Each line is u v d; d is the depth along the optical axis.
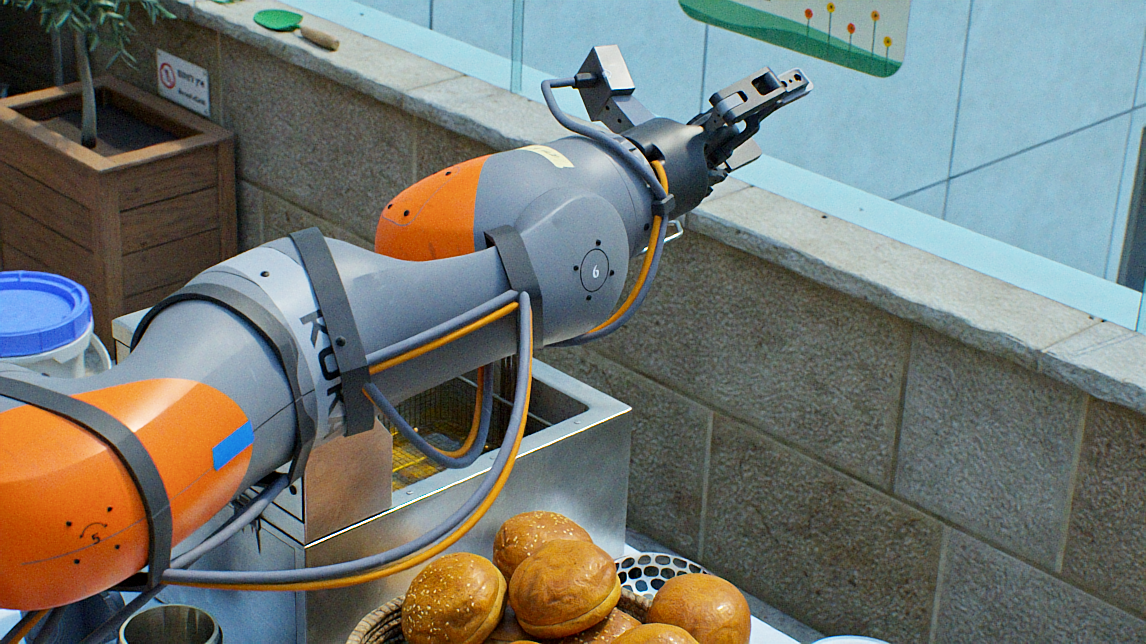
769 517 3.702
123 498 1.176
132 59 4.859
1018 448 3.252
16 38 5.238
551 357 4.030
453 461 1.379
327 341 1.308
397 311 1.334
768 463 3.667
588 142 1.488
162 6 4.655
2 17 5.261
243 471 1.266
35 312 4.205
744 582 3.798
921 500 3.429
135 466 1.179
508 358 2.273
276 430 1.286
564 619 1.861
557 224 1.383
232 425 1.247
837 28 3.465
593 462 2.208
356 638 1.914
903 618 3.532
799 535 3.660
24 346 4.066
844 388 3.485
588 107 1.585
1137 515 3.121
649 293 3.776
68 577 1.172
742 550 3.778
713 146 1.552
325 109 4.356
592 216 1.402
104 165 4.377
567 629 1.864
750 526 3.746
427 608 1.903
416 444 1.348
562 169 1.446
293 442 1.310
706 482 3.802
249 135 4.589
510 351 1.387
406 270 1.343
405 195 1.444
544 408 2.286
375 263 1.342
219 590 2.090
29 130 4.547
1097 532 3.184
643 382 3.852
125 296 4.526
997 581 3.357
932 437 3.374
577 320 1.407
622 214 1.470
